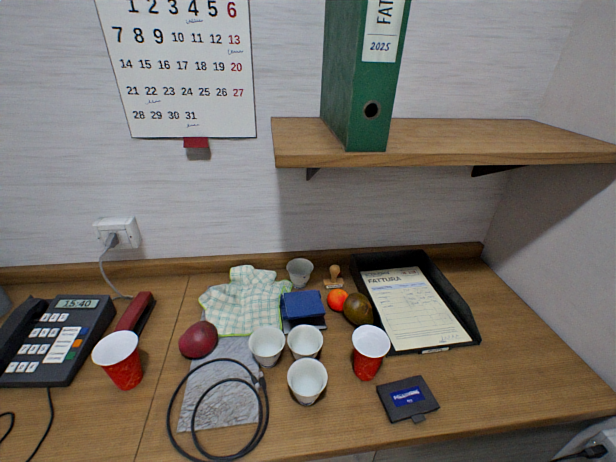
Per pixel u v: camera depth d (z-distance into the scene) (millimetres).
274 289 848
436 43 722
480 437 681
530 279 895
